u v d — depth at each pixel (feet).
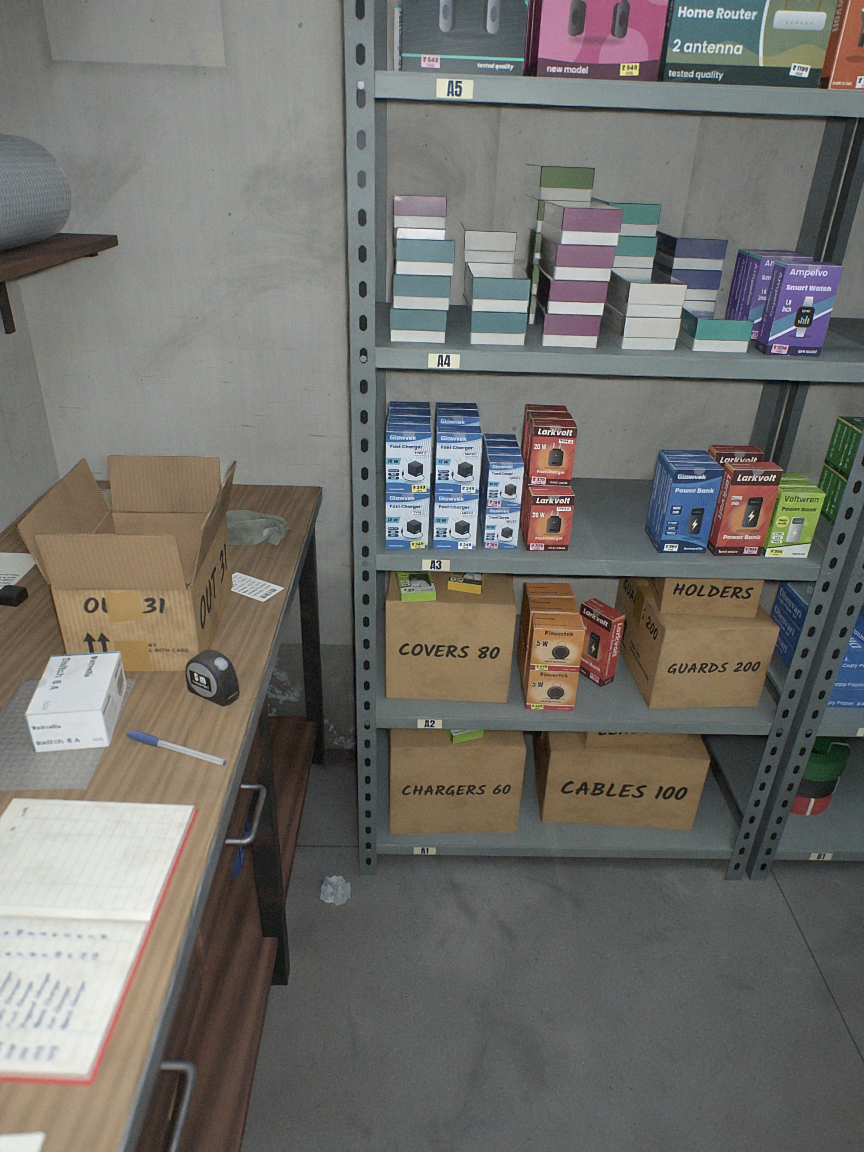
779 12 3.473
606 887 5.936
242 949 4.835
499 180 4.954
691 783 5.798
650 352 4.170
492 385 5.587
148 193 4.966
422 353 4.074
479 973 5.280
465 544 4.718
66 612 3.585
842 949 5.536
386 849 5.837
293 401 5.625
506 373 5.546
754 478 4.538
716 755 6.805
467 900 5.791
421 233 4.221
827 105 3.557
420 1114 4.497
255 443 5.774
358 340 4.030
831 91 3.536
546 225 4.320
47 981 2.336
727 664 5.237
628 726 5.296
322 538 6.157
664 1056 4.834
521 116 4.787
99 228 5.060
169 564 3.450
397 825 5.849
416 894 5.822
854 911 5.822
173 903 2.628
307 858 6.081
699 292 4.663
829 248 5.077
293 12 4.522
